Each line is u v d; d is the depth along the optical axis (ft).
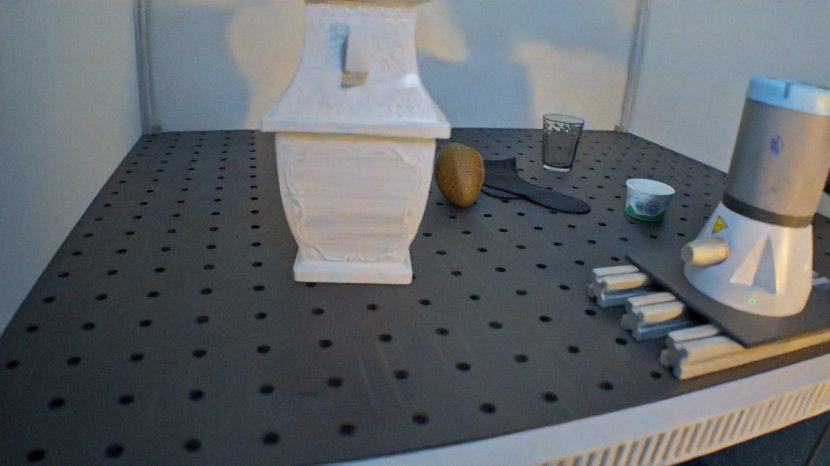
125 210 2.259
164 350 1.381
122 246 1.933
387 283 1.823
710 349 1.384
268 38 3.578
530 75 4.226
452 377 1.382
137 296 1.618
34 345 1.325
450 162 2.505
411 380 1.360
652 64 4.256
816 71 2.840
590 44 4.267
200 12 3.383
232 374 1.321
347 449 1.122
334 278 1.798
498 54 4.087
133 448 1.050
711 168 3.678
